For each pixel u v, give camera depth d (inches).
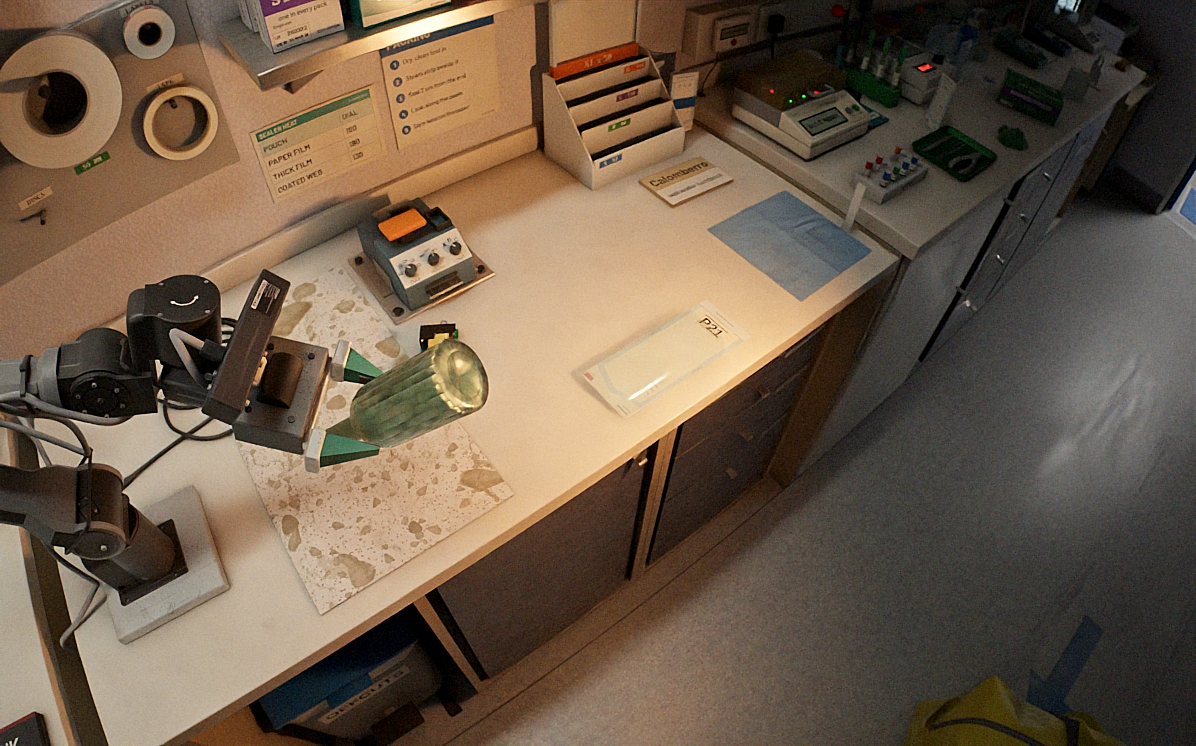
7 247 25.51
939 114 49.62
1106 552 62.67
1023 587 60.77
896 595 61.03
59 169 25.35
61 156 23.31
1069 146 58.96
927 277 49.83
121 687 22.25
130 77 25.17
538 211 41.50
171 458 29.51
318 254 38.96
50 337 30.66
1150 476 68.94
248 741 34.31
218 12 26.47
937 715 49.53
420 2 25.21
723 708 54.63
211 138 29.35
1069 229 101.70
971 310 76.74
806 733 52.89
